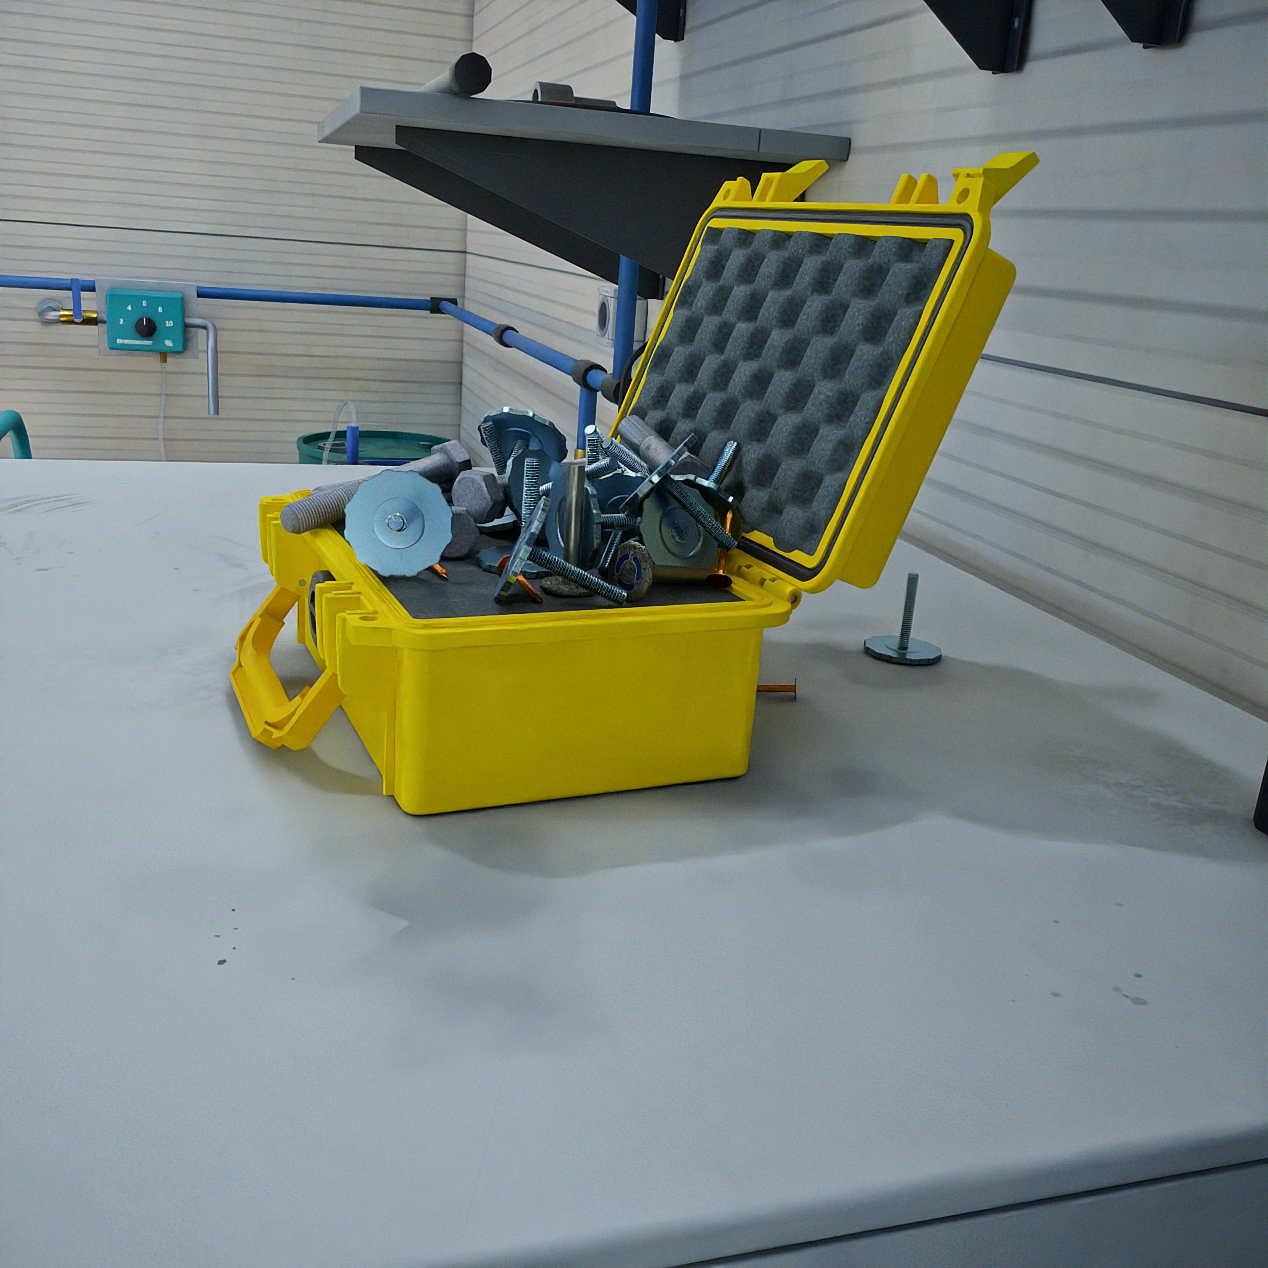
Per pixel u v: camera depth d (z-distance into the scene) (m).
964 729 0.520
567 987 0.322
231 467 0.928
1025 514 0.863
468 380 2.912
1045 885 0.394
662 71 1.567
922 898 0.380
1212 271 0.694
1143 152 0.743
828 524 0.442
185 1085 0.275
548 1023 0.307
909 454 0.442
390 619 0.388
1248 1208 0.297
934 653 0.605
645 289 1.581
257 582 0.648
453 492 0.475
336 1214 0.243
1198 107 0.702
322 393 2.913
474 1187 0.253
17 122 2.574
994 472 0.897
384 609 0.395
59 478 0.849
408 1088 0.280
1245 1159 0.292
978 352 0.442
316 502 0.483
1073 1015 0.326
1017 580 0.874
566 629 0.398
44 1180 0.246
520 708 0.408
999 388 0.888
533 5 2.217
